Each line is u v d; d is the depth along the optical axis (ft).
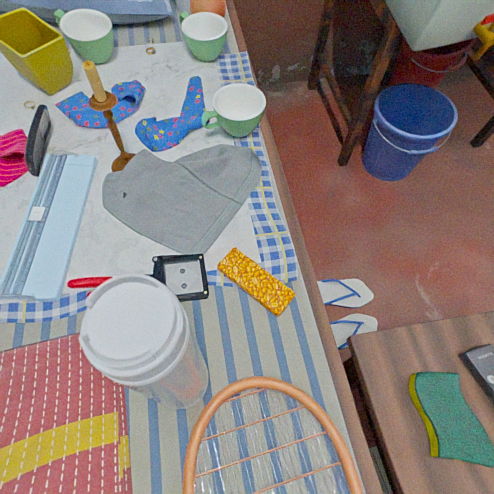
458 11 2.527
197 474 1.350
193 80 2.355
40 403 1.434
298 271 1.790
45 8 2.528
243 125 2.004
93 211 1.899
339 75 5.067
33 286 1.642
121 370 0.705
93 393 1.451
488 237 3.853
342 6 4.259
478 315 1.993
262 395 1.484
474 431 1.650
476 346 1.911
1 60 2.445
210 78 2.430
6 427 1.402
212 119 2.243
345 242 3.796
